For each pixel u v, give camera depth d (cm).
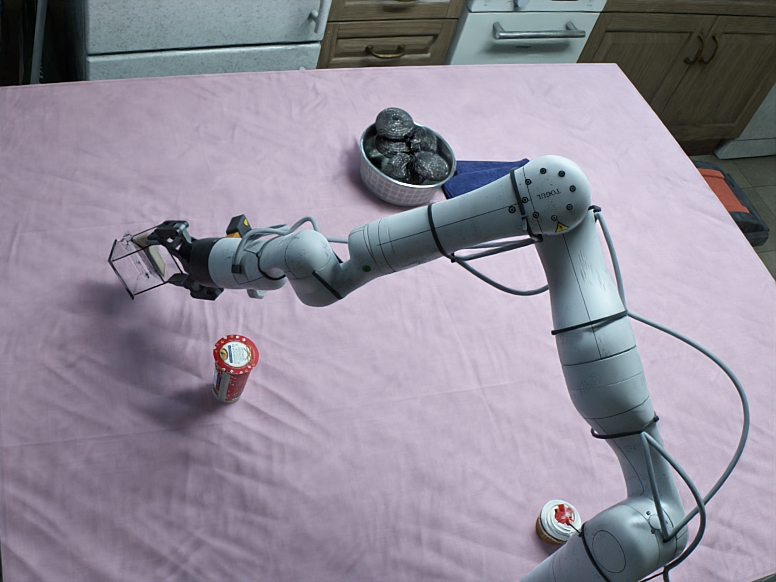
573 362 87.6
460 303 143.9
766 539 114.9
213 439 124.7
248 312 140.5
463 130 174.9
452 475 122.1
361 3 200.7
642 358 137.6
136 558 112.2
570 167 85.1
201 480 120.3
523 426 128.1
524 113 180.3
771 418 129.9
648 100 247.9
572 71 192.8
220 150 166.3
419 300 143.9
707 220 161.6
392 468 122.7
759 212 268.6
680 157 174.5
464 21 208.2
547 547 114.7
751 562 112.4
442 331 139.8
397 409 129.4
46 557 111.6
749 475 122.5
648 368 136.3
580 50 221.9
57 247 147.8
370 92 181.4
